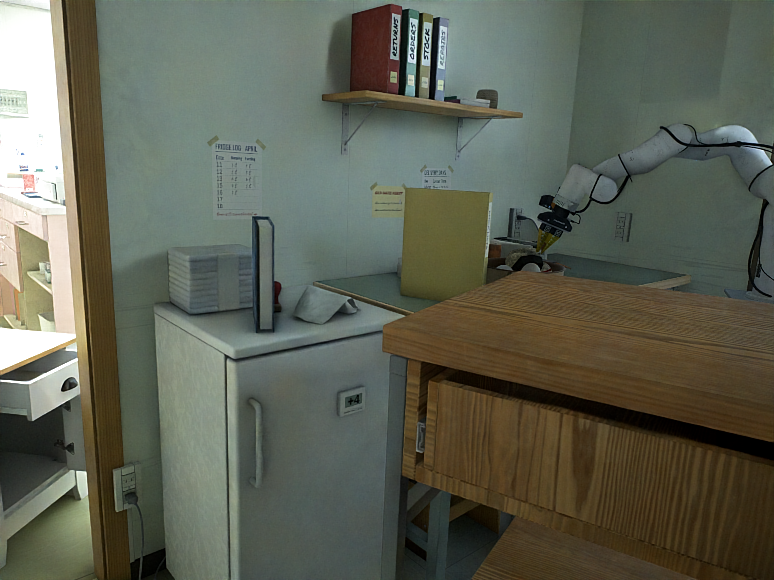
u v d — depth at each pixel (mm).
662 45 2268
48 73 5937
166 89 1451
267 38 1597
